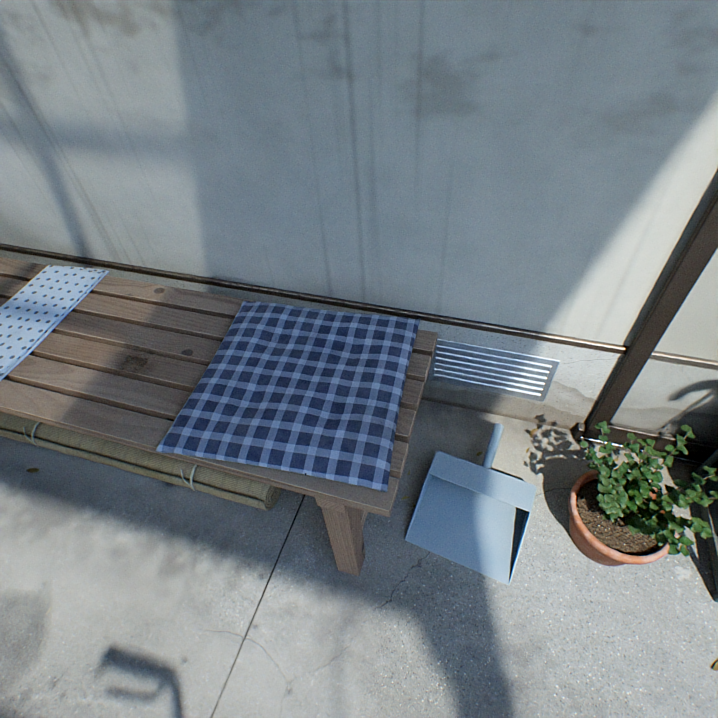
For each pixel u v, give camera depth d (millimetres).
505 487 1056
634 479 890
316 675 892
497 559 1018
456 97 738
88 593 1016
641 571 990
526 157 772
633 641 906
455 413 1292
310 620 957
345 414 763
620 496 834
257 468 734
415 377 856
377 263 1028
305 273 1115
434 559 1028
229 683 891
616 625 925
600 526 947
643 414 1091
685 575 982
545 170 778
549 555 1021
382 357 847
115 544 1087
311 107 818
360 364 839
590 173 761
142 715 866
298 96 811
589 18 623
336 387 801
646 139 703
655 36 617
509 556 1021
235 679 895
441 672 886
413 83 742
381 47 718
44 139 1053
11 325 992
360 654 912
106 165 1054
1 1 852
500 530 1061
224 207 1041
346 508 745
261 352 868
